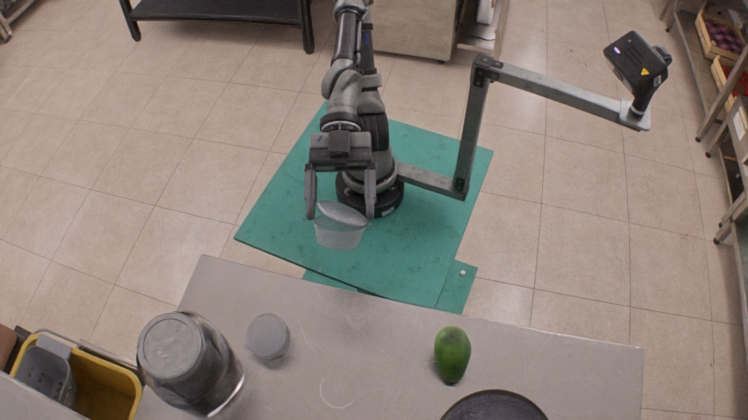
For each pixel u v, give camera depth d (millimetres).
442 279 1130
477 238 2051
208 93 2572
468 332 889
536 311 1862
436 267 1147
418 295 1108
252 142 2360
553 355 859
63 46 2962
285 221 1221
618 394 808
